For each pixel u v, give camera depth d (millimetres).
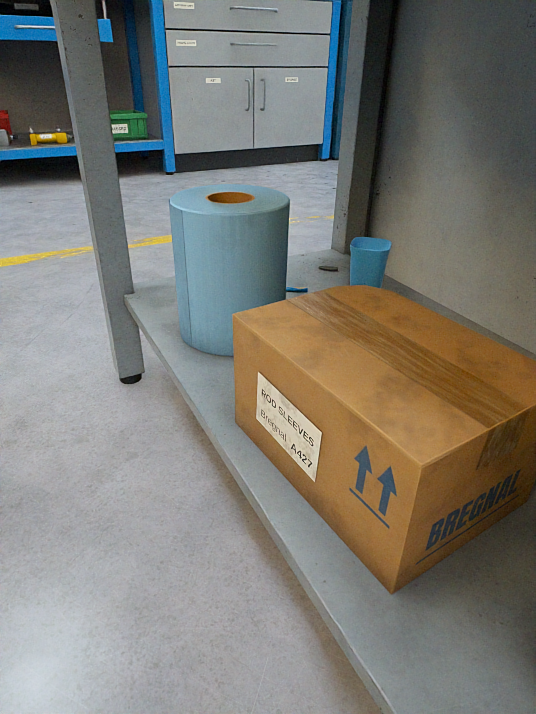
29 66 2571
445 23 802
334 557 413
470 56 776
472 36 765
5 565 615
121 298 859
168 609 569
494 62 742
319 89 2761
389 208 1019
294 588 593
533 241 753
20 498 708
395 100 936
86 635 542
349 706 486
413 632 360
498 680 333
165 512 689
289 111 2741
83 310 1226
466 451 338
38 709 481
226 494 718
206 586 594
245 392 518
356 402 367
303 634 546
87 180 745
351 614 371
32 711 479
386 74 936
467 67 785
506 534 435
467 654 347
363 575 399
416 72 877
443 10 800
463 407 362
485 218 819
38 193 2238
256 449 525
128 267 838
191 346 709
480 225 831
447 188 875
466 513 395
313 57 2660
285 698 491
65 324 1162
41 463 768
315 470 432
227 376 644
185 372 651
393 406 363
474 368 409
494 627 364
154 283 902
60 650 528
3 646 531
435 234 924
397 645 352
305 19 2548
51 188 2323
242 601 578
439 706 319
